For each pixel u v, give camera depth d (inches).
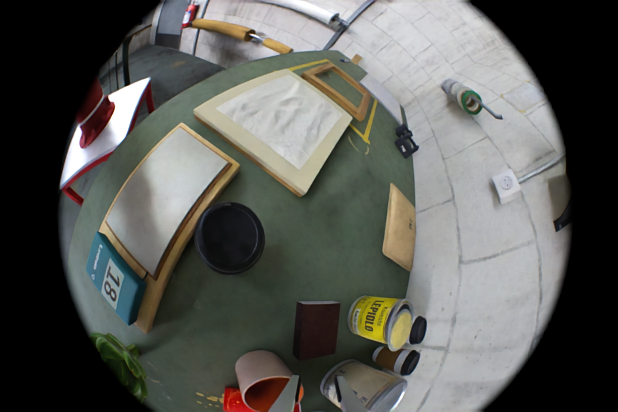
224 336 6.25
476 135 14.70
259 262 8.78
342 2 18.24
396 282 14.47
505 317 3.89
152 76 26.62
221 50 40.00
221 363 5.37
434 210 18.20
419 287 14.39
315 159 12.00
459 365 4.85
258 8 22.06
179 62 35.41
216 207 4.60
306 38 33.97
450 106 22.72
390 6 14.45
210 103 8.56
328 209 12.48
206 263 4.29
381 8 16.47
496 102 10.09
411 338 8.28
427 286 13.59
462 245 12.23
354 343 10.06
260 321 7.64
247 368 4.84
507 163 8.78
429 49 22.28
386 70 36.09
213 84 9.99
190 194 6.65
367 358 10.11
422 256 16.43
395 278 14.53
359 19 23.02
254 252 4.95
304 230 10.91
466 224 12.81
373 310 9.13
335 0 17.94
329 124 14.45
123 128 6.69
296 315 8.65
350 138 17.19
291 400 2.01
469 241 11.60
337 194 13.43
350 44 32.45
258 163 10.16
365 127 20.29
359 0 15.96
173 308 5.27
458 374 4.18
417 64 29.13
